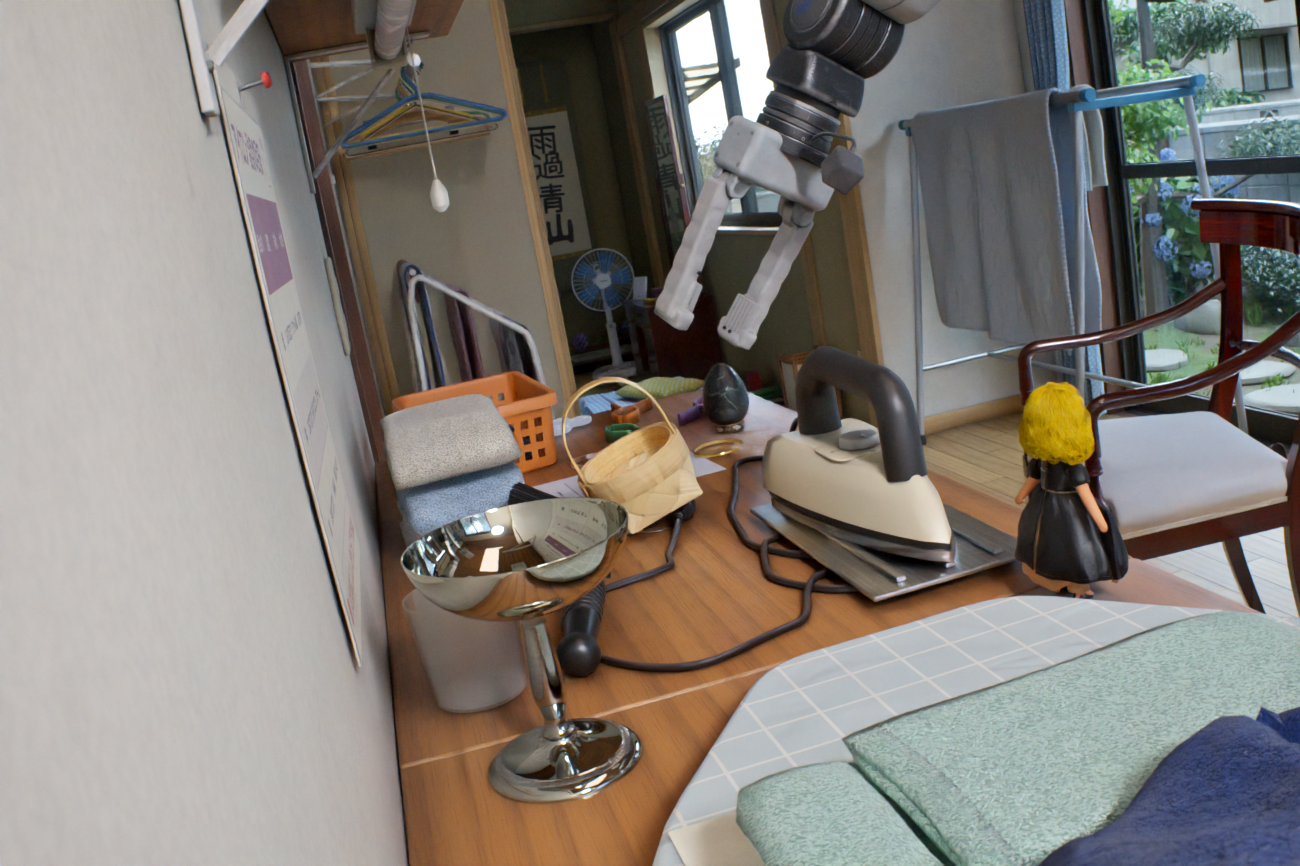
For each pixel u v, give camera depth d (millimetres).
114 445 190
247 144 551
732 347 5569
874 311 3837
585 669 713
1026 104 2948
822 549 842
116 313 212
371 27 1113
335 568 524
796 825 386
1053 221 2962
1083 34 3532
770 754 525
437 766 634
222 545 272
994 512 887
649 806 557
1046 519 686
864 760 427
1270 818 216
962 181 3349
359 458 1121
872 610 746
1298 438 1687
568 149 6971
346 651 521
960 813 375
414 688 748
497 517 643
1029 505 710
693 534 968
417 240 3425
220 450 301
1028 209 3050
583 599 766
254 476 356
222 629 247
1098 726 411
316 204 1458
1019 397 4049
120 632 167
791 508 910
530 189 3486
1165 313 2044
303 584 419
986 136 3171
